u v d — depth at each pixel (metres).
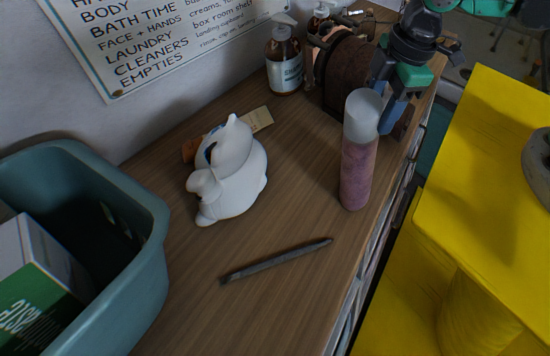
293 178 0.414
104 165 0.295
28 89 0.315
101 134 0.386
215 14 0.456
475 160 0.467
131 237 0.323
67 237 0.349
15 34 0.293
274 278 0.331
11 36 0.292
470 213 0.402
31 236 0.220
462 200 0.414
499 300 0.339
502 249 0.375
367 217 0.384
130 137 0.419
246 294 0.320
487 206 0.413
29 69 0.310
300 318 0.310
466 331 0.693
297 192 0.400
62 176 0.325
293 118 0.495
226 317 0.307
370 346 0.822
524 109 0.578
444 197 0.414
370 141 0.313
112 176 0.287
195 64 0.461
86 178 0.311
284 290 0.324
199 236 0.356
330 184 0.412
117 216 0.315
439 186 0.425
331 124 0.492
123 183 0.283
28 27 0.298
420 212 0.394
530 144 0.460
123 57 0.370
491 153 0.482
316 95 0.543
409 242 1.007
